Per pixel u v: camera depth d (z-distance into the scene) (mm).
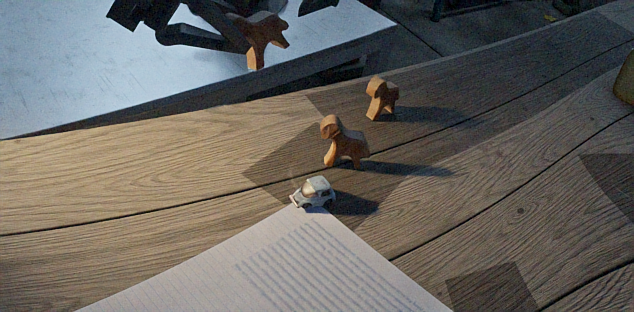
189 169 568
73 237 481
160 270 447
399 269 424
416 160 560
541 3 2633
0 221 495
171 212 512
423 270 416
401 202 504
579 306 338
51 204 519
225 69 863
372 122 630
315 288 418
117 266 451
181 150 596
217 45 445
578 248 388
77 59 887
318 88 700
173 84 826
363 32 968
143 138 614
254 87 877
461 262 413
